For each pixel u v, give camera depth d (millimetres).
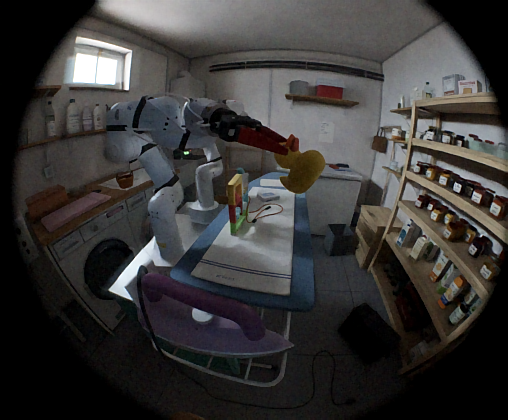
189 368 634
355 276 1430
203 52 1969
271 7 996
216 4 919
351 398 426
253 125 329
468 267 377
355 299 1175
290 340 890
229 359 494
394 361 571
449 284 533
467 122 576
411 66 1084
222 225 619
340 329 904
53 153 670
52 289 562
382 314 976
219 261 440
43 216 472
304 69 1975
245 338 210
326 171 1827
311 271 418
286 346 222
